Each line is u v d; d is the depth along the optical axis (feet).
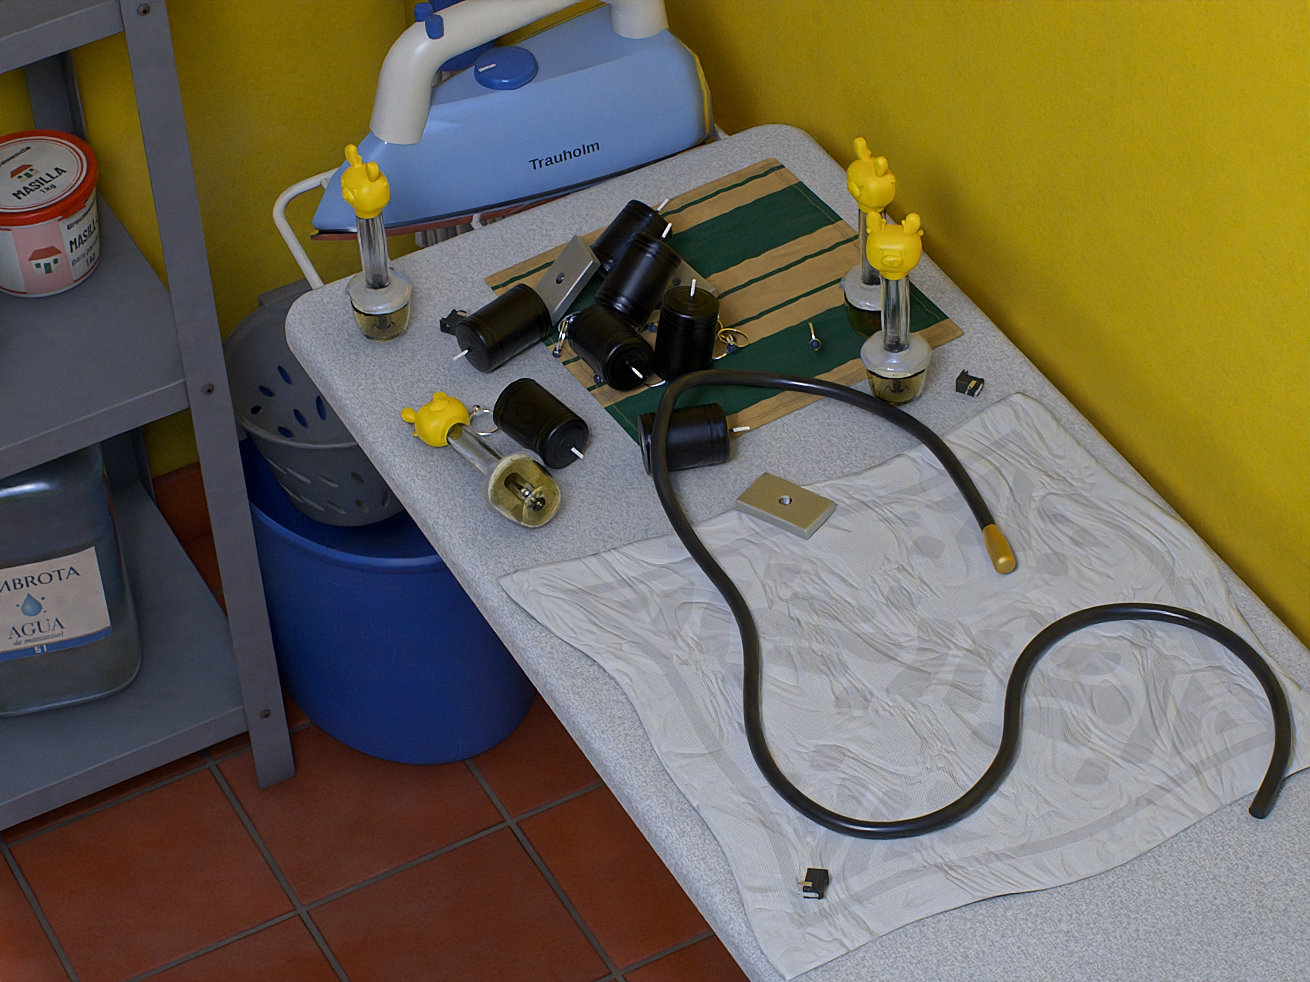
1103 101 6.999
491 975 10.053
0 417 9.568
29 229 9.755
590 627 6.855
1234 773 6.476
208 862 10.429
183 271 9.417
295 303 7.645
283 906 10.288
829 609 6.854
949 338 7.416
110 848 10.490
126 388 9.623
